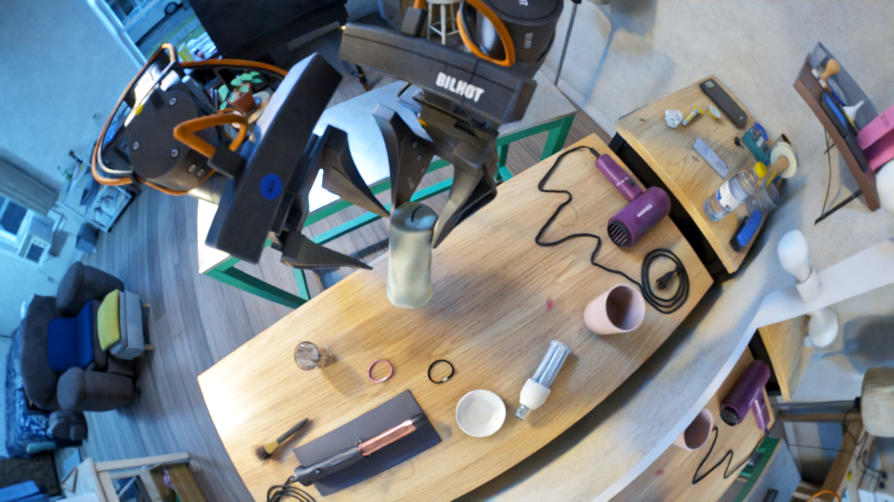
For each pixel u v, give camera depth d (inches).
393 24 77.99
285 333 22.61
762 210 23.11
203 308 53.96
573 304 22.64
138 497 24.40
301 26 46.68
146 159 4.21
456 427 19.95
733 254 21.63
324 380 21.30
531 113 27.29
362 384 21.19
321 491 17.95
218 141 6.74
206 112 6.02
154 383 47.13
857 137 6.34
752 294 17.44
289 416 20.25
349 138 27.08
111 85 38.78
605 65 52.86
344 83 74.39
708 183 24.30
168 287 55.97
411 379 21.26
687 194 23.88
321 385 21.17
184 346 50.87
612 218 22.98
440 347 22.00
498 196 26.00
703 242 25.30
